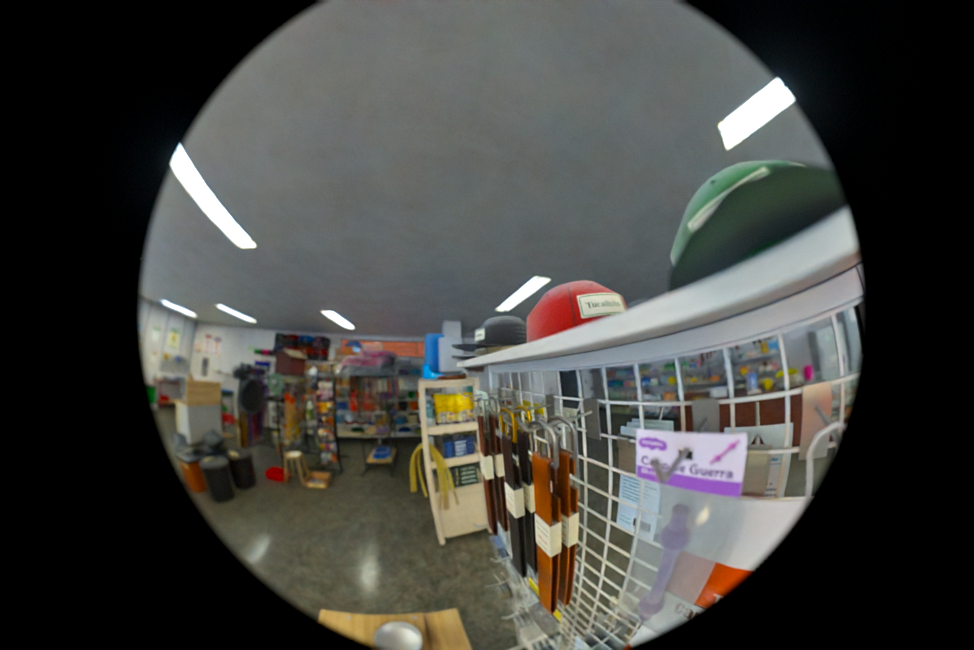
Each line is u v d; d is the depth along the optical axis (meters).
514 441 0.246
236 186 0.357
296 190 0.627
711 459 0.055
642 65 0.259
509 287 2.373
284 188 0.573
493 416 0.400
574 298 0.229
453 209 1.094
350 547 0.672
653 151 0.646
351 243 1.206
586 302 0.220
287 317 2.547
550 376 4.484
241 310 1.821
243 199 0.455
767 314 0.063
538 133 0.652
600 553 0.751
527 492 0.235
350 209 0.907
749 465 0.051
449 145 0.682
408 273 1.794
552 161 0.802
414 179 0.832
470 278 2.050
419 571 0.646
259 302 1.732
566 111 0.537
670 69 0.223
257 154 0.313
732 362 2.114
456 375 1.714
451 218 1.169
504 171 0.861
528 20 0.185
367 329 3.905
